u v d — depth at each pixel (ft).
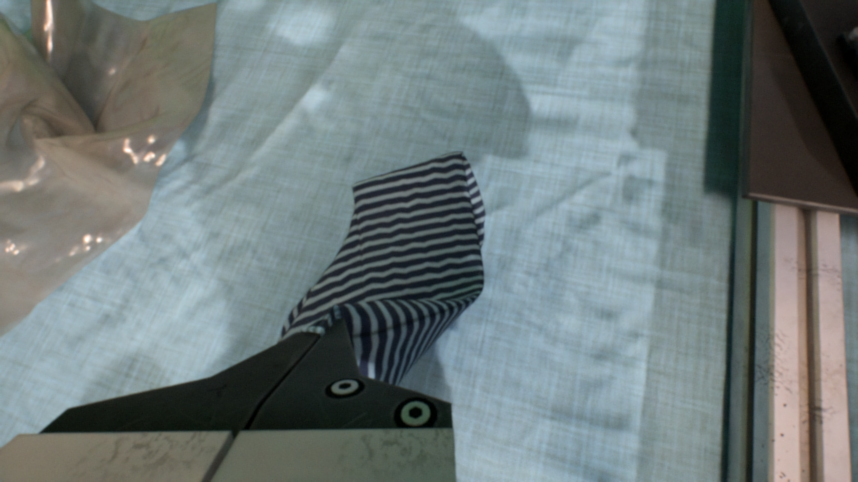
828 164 0.599
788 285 0.570
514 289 0.719
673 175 0.749
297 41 0.992
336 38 0.978
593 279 0.706
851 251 0.665
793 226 0.596
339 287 0.750
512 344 0.689
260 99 0.946
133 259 0.848
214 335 0.768
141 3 1.121
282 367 0.291
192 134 0.939
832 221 0.591
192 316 0.787
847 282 0.650
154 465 0.190
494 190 0.788
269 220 0.835
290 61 0.973
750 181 0.607
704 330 0.656
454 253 0.741
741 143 0.737
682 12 0.866
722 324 0.655
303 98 0.930
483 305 0.717
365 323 0.439
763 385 0.548
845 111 0.583
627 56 0.848
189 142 0.933
